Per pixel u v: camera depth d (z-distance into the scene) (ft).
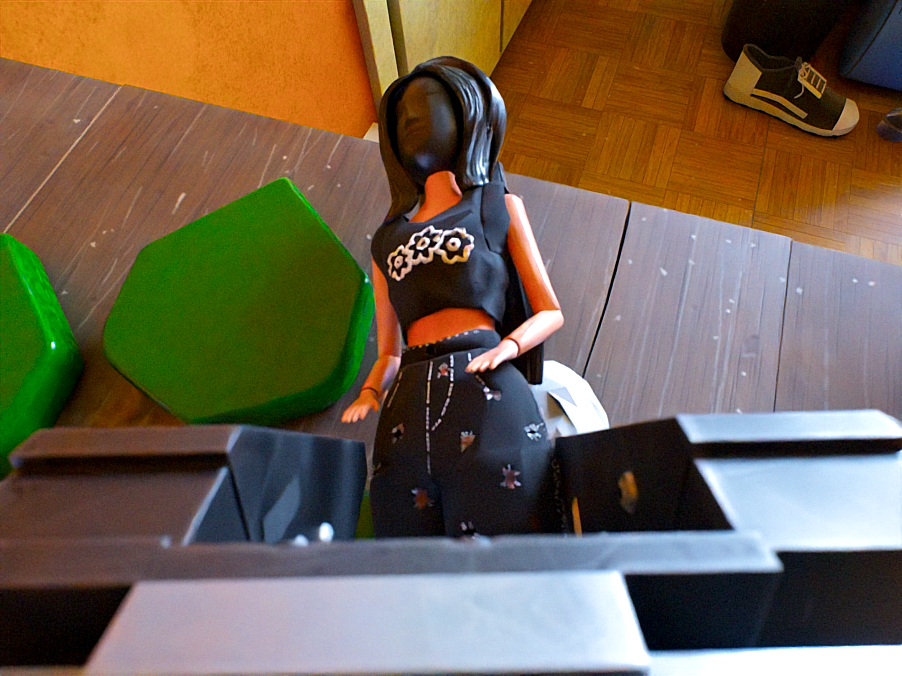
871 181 3.872
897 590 0.181
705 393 0.684
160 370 0.648
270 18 1.912
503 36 4.131
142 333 0.670
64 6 1.279
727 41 4.383
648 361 0.705
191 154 0.881
